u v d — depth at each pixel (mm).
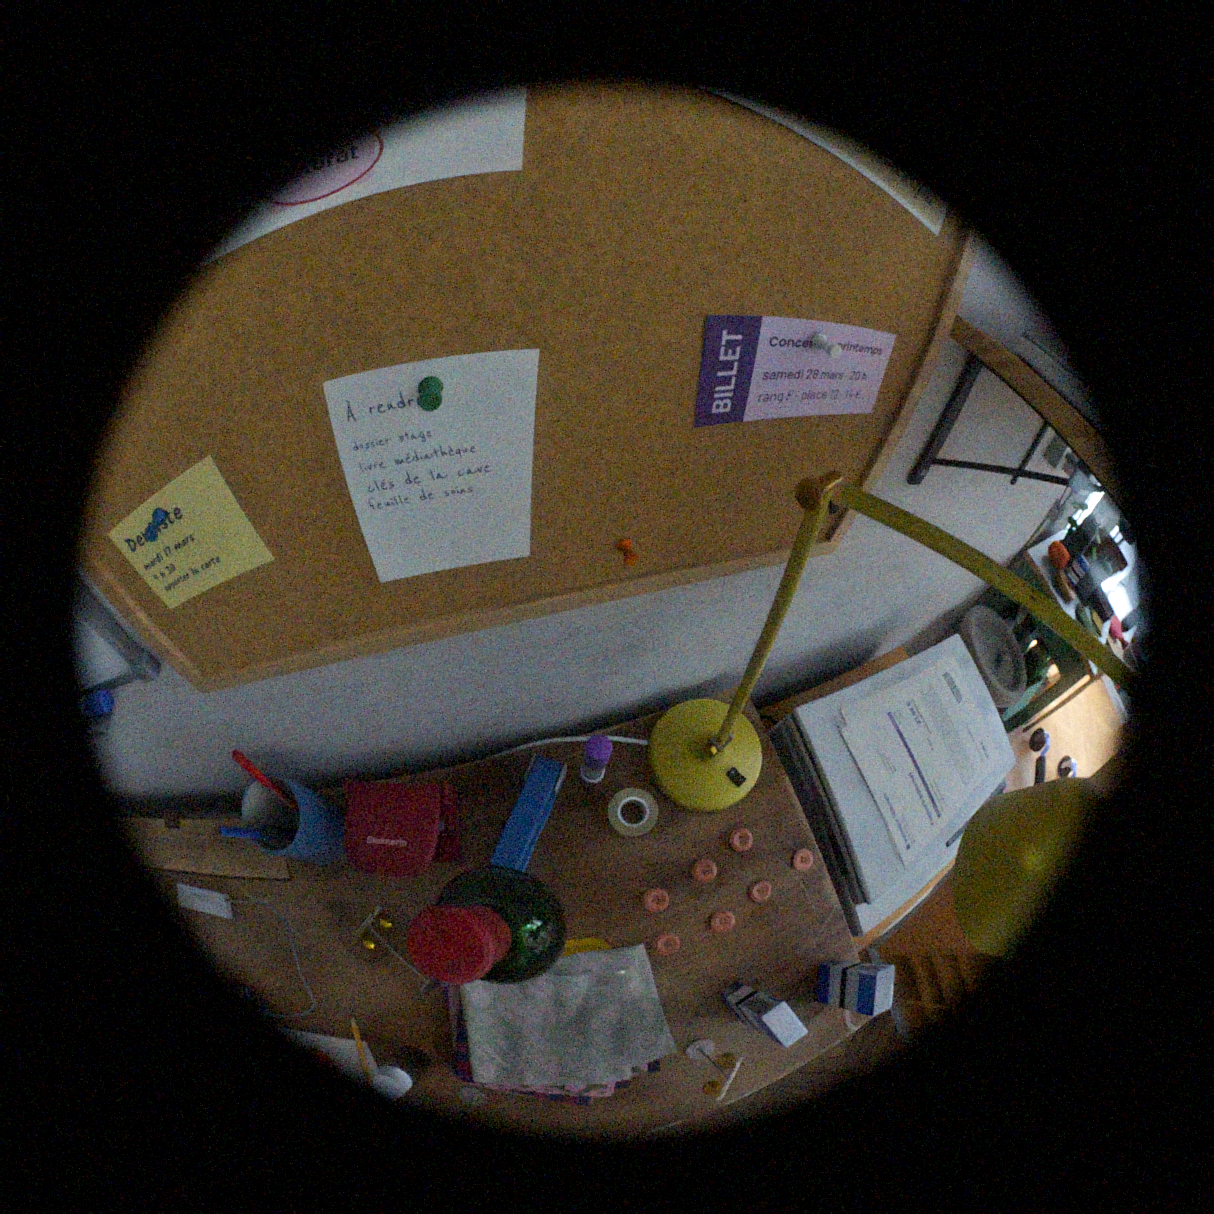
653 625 343
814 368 162
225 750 282
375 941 277
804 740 461
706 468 201
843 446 215
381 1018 227
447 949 93
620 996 275
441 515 172
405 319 101
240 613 163
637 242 101
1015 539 637
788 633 473
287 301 75
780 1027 190
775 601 252
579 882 356
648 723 460
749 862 375
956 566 557
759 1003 224
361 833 298
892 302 132
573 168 73
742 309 131
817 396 177
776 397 173
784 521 260
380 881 326
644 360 143
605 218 91
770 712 630
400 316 99
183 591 133
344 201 56
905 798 407
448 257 89
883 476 275
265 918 258
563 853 372
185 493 101
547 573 228
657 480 198
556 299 113
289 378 97
